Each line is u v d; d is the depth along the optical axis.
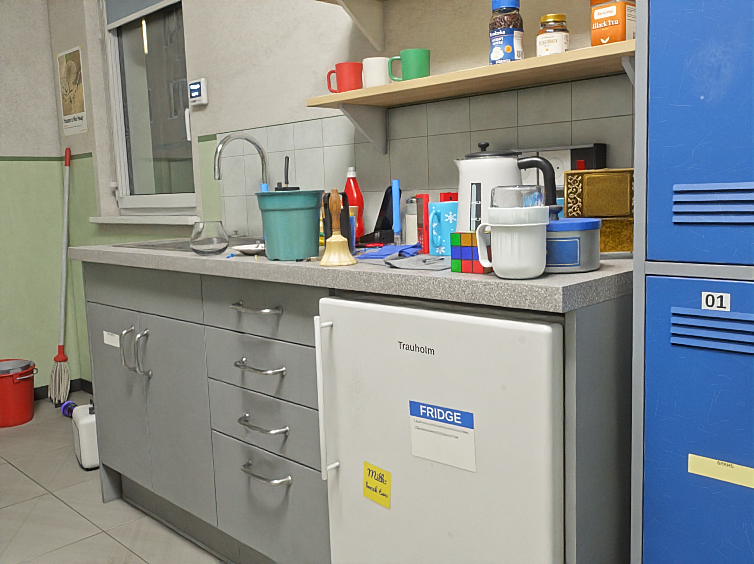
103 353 2.342
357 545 1.461
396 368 1.321
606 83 1.598
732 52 1.000
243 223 2.667
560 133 1.693
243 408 1.780
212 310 1.831
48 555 2.132
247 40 2.532
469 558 1.246
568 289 1.068
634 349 1.154
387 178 2.113
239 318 1.746
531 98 1.738
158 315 2.056
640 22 1.086
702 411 1.087
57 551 2.154
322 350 1.469
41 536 2.255
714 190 1.037
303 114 2.361
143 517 2.364
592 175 1.362
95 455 2.770
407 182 2.058
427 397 1.274
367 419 1.395
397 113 2.055
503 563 1.194
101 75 3.497
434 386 1.259
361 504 1.437
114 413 2.334
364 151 2.168
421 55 1.818
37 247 3.761
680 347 1.100
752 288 1.016
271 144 2.491
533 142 1.748
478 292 1.165
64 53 3.633
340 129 2.232
